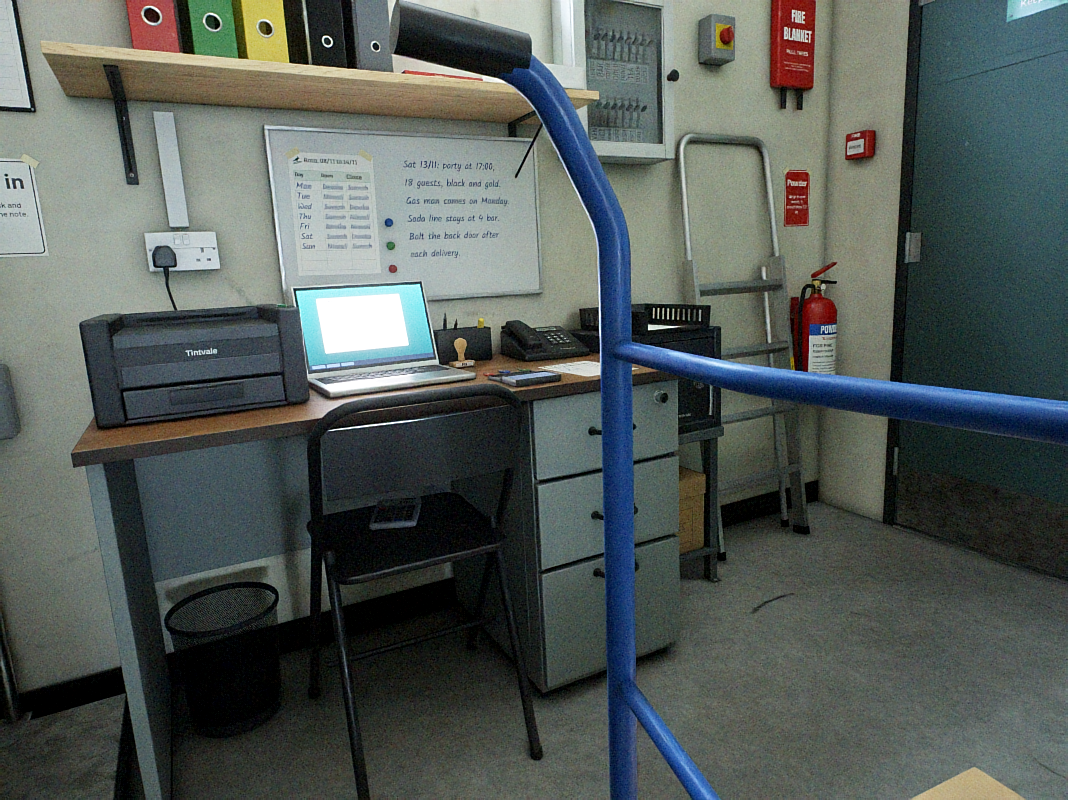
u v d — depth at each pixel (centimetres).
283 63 133.9
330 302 159.5
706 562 210.6
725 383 36.4
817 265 255.7
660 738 49.5
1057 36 182.0
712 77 220.2
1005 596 191.8
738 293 230.1
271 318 133.6
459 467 120.9
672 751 48.0
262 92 146.8
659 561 161.9
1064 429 23.1
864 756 133.4
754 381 34.3
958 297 214.0
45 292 145.5
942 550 223.3
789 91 236.6
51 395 148.7
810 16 230.9
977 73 200.4
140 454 105.4
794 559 222.3
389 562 126.8
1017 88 191.9
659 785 128.6
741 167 231.4
